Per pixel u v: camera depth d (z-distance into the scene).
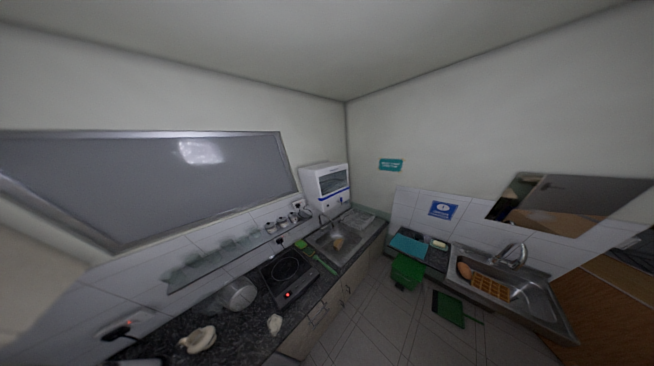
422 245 1.069
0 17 0.294
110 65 0.401
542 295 0.705
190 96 0.528
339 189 1.073
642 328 0.621
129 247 0.554
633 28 0.392
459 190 0.868
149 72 0.449
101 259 0.497
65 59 0.357
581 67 0.462
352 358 0.953
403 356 0.944
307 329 0.805
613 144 0.485
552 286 0.912
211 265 0.673
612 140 0.483
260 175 0.858
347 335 1.069
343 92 0.894
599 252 0.613
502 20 0.409
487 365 0.881
